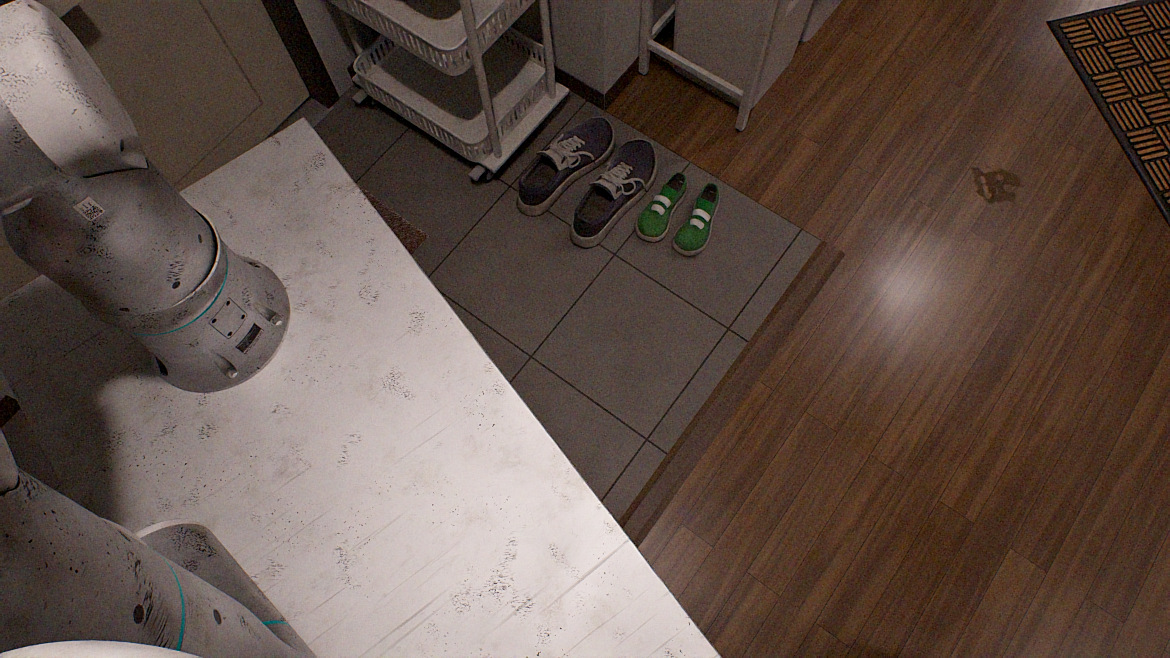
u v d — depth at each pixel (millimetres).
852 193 1900
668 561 1601
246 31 1769
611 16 1753
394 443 851
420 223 1907
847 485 1646
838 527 1615
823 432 1689
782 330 1771
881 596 1564
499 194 1930
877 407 1705
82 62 584
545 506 821
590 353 1771
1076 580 1564
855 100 1998
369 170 1967
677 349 1768
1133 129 1936
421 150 1984
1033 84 1999
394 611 788
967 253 1832
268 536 819
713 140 1967
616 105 2015
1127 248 1824
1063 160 1915
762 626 1551
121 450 857
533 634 776
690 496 1648
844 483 1648
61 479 848
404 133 2004
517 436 849
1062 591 1557
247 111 1902
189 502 834
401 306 910
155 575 381
